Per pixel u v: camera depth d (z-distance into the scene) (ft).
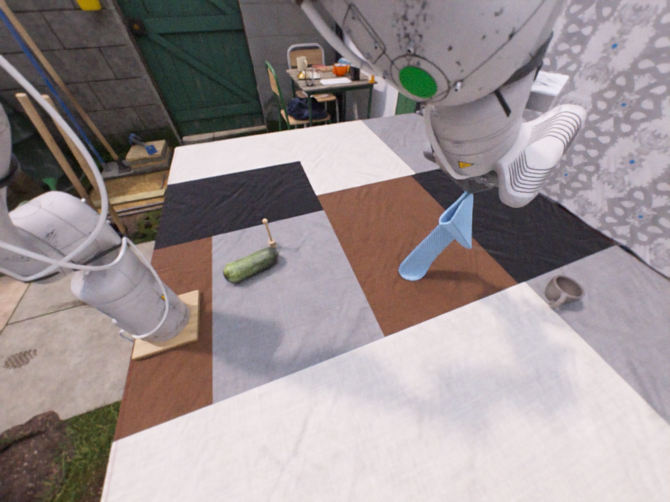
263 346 1.638
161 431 1.322
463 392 1.459
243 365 1.556
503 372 1.535
